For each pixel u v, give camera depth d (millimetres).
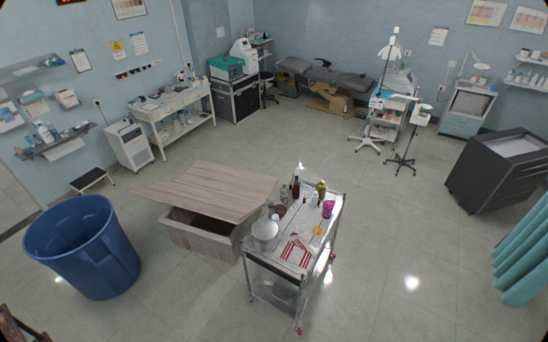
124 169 3586
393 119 3663
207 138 4189
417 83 4283
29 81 2440
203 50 4090
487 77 3654
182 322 2048
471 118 3783
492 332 1945
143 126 3749
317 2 4373
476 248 2543
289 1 4602
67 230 2138
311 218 1794
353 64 4658
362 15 4136
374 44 4290
